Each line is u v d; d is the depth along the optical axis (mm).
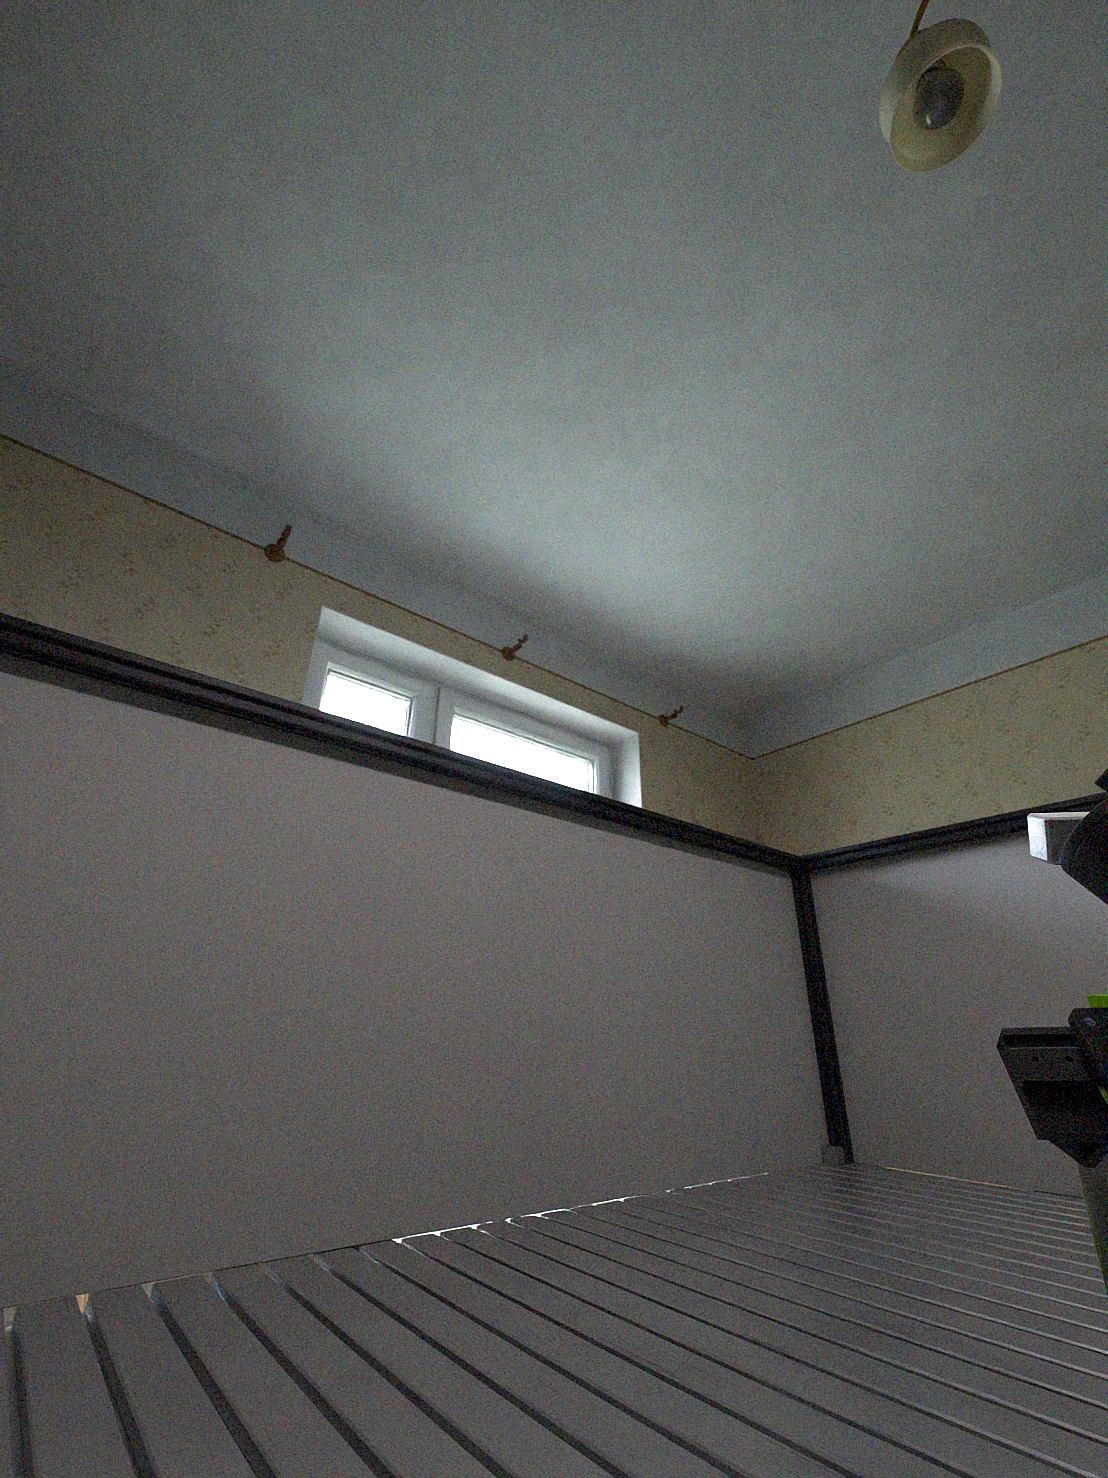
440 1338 478
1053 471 1911
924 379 1653
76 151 1251
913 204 1308
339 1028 741
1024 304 1481
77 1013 601
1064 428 1777
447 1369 433
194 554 1787
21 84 1164
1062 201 1299
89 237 1387
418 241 1384
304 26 1091
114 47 1118
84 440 1697
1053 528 2121
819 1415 388
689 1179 987
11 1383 431
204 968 677
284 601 1915
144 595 1667
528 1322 507
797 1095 1210
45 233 1381
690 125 1201
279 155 1252
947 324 1525
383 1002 782
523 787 994
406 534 2195
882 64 1122
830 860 1376
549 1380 422
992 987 1114
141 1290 556
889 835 2664
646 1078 998
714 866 1278
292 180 1288
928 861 1251
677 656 2868
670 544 2219
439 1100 786
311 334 1572
